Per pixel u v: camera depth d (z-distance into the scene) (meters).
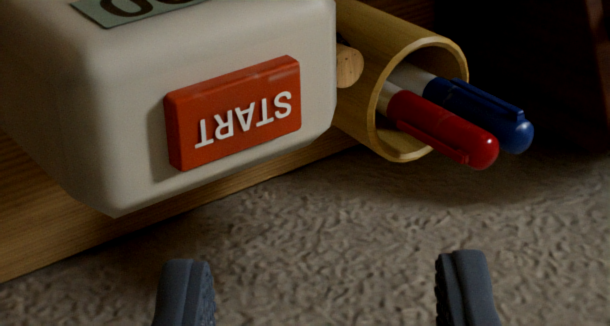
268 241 0.472
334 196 0.504
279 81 0.302
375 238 0.472
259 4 0.304
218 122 0.293
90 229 0.458
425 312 0.424
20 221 0.435
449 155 0.387
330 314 0.425
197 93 0.287
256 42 0.299
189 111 0.287
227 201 0.502
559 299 0.430
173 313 0.238
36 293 0.442
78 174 0.292
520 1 0.479
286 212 0.492
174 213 0.484
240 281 0.446
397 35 0.417
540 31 0.475
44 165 0.309
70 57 0.279
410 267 0.452
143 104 0.284
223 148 0.299
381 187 0.510
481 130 0.388
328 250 0.464
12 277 0.444
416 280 0.443
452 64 0.436
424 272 0.448
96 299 0.437
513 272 0.447
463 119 0.396
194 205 0.489
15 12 0.307
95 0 0.298
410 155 0.435
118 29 0.283
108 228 0.464
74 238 0.455
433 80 0.426
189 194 0.484
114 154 0.287
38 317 0.428
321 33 0.312
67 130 0.285
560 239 0.467
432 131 0.398
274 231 0.479
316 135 0.333
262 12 0.304
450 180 0.514
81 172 0.292
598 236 0.468
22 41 0.298
